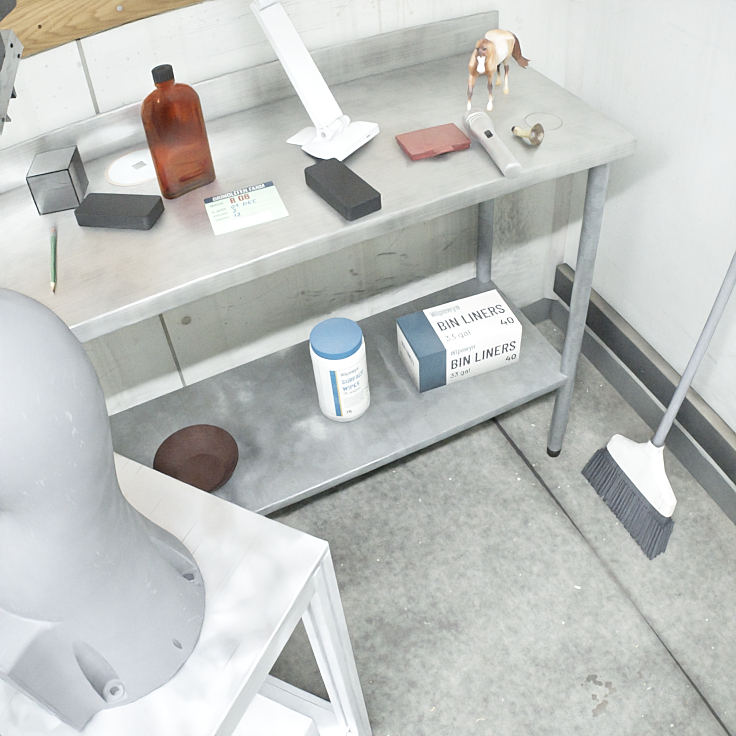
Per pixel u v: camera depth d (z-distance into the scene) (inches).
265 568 32.70
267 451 62.03
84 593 24.90
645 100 58.45
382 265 70.93
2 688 28.71
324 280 68.95
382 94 53.92
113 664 27.20
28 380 19.30
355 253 68.50
